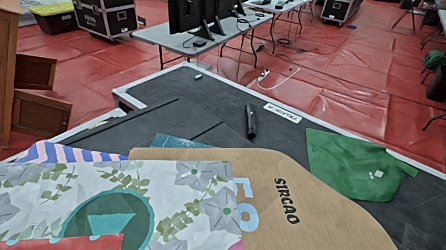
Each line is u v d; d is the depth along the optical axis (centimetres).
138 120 42.5
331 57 416.2
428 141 248.3
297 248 26.3
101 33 377.8
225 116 97.3
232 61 372.9
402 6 813.9
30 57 242.0
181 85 114.5
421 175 79.1
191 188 31.4
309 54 420.0
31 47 361.5
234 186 32.3
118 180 31.4
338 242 27.3
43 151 34.7
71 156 34.6
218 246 25.8
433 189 74.7
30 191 29.4
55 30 404.2
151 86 111.8
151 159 34.7
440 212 68.2
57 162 33.6
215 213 28.8
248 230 27.5
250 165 35.6
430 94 317.5
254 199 30.9
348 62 403.6
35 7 402.5
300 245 26.6
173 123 42.5
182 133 40.1
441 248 59.9
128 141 38.2
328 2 555.7
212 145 38.8
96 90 280.0
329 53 431.0
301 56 409.9
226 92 112.3
